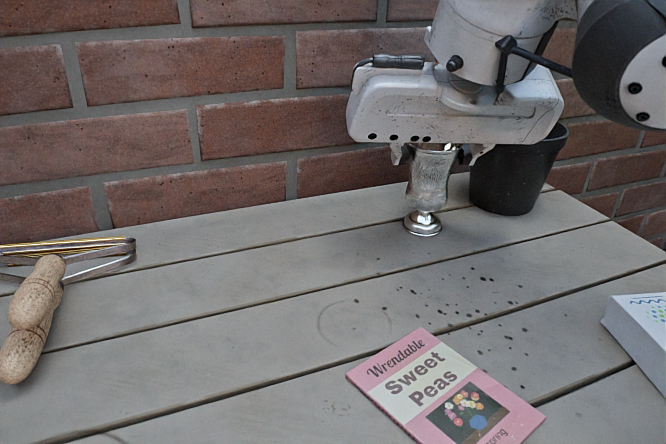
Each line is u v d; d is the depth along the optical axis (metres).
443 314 0.433
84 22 0.446
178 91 0.512
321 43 0.548
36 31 0.434
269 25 0.518
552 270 0.498
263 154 0.589
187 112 0.528
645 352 0.376
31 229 0.519
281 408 0.340
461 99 0.420
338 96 0.589
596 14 0.258
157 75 0.496
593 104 0.288
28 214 0.510
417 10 0.575
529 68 0.378
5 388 0.342
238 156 0.576
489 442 0.315
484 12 0.334
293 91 0.565
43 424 0.318
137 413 0.330
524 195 0.578
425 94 0.418
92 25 0.450
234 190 0.594
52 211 0.519
